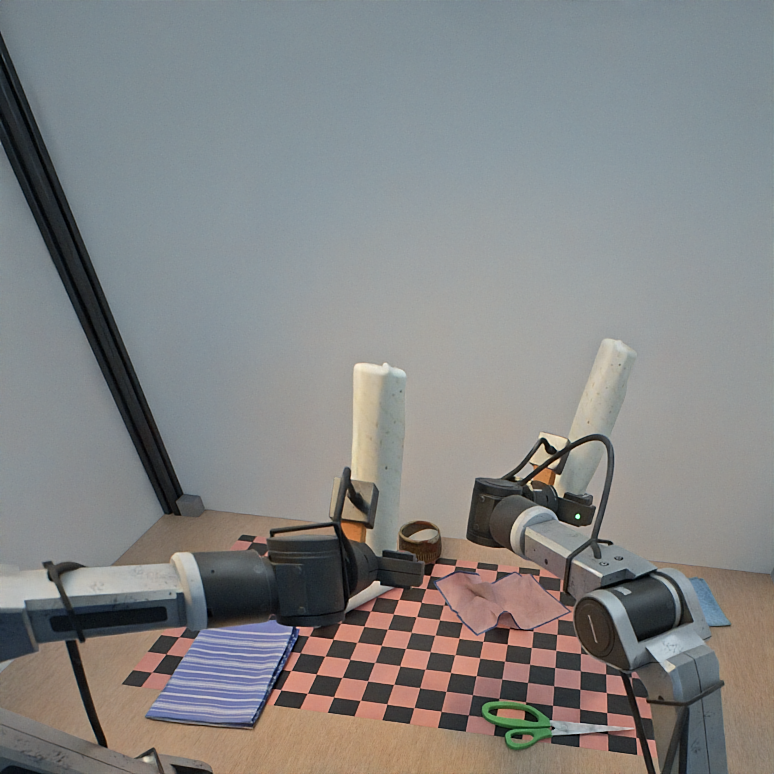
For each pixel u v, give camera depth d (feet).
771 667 3.134
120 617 1.180
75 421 3.089
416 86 2.269
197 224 2.724
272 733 2.655
